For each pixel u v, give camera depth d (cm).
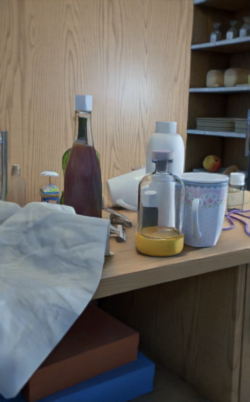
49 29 119.4
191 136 332.1
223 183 73.4
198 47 311.7
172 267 68.0
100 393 82.9
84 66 126.5
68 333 88.6
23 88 118.2
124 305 110.5
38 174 124.3
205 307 86.5
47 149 124.5
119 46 131.5
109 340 86.3
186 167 334.5
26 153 121.5
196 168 340.0
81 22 123.9
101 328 90.9
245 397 85.3
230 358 82.3
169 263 67.8
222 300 82.6
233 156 343.3
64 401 78.9
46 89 121.6
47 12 118.4
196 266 70.7
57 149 126.2
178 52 143.3
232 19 334.1
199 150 338.6
